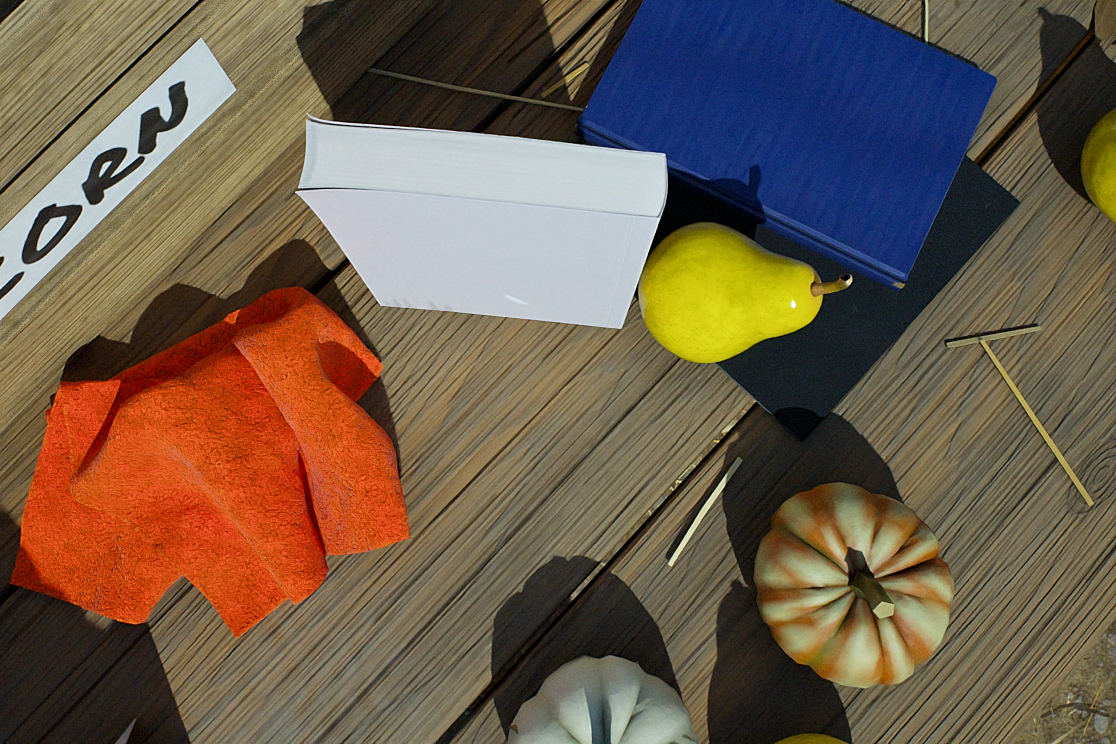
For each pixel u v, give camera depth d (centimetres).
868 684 48.1
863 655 46.7
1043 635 52.4
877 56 56.3
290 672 51.9
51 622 52.3
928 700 51.8
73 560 52.3
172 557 50.4
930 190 54.9
